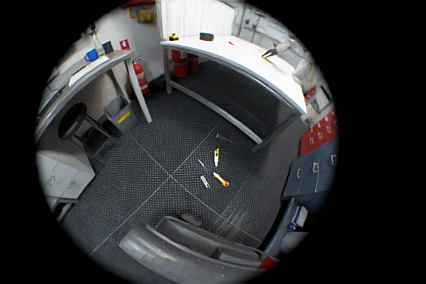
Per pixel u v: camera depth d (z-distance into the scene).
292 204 0.578
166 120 1.152
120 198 0.779
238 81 1.597
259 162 0.962
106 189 0.799
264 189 0.835
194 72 1.594
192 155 0.988
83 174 0.647
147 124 1.126
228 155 0.994
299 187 0.574
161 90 1.386
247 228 0.675
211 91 1.399
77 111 0.495
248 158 0.981
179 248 0.359
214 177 0.902
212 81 1.524
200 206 0.791
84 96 0.728
